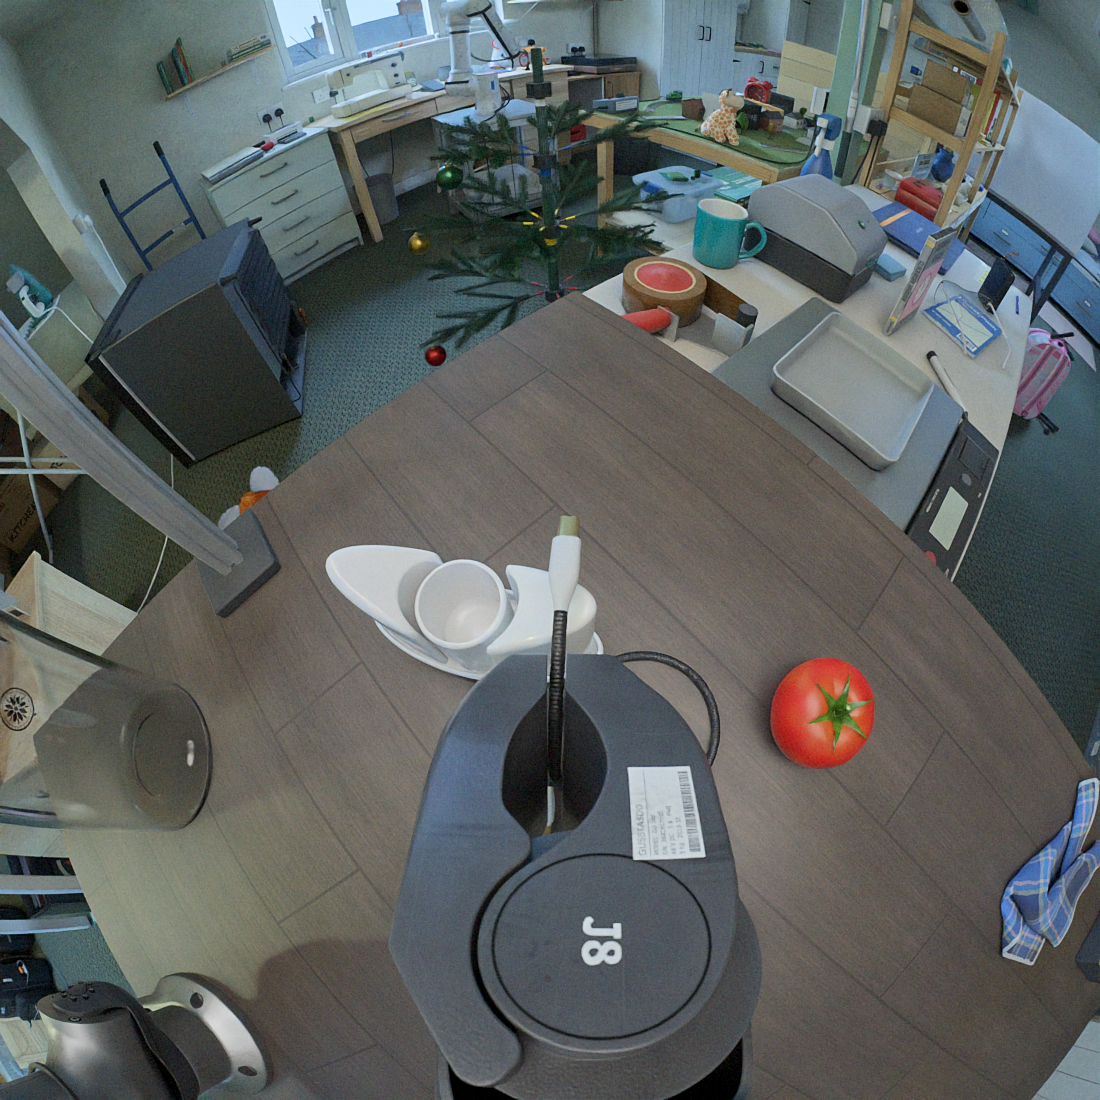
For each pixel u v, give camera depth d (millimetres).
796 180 527
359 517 307
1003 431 479
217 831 216
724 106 918
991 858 169
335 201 1808
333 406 1559
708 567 277
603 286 616
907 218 750
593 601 182
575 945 60
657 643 259
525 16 1738
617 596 273
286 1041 150
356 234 2037
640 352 359
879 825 198
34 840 430
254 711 252
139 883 192
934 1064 97
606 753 102
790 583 268
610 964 56
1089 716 833
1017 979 111
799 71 1365
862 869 188
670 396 337
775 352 481
